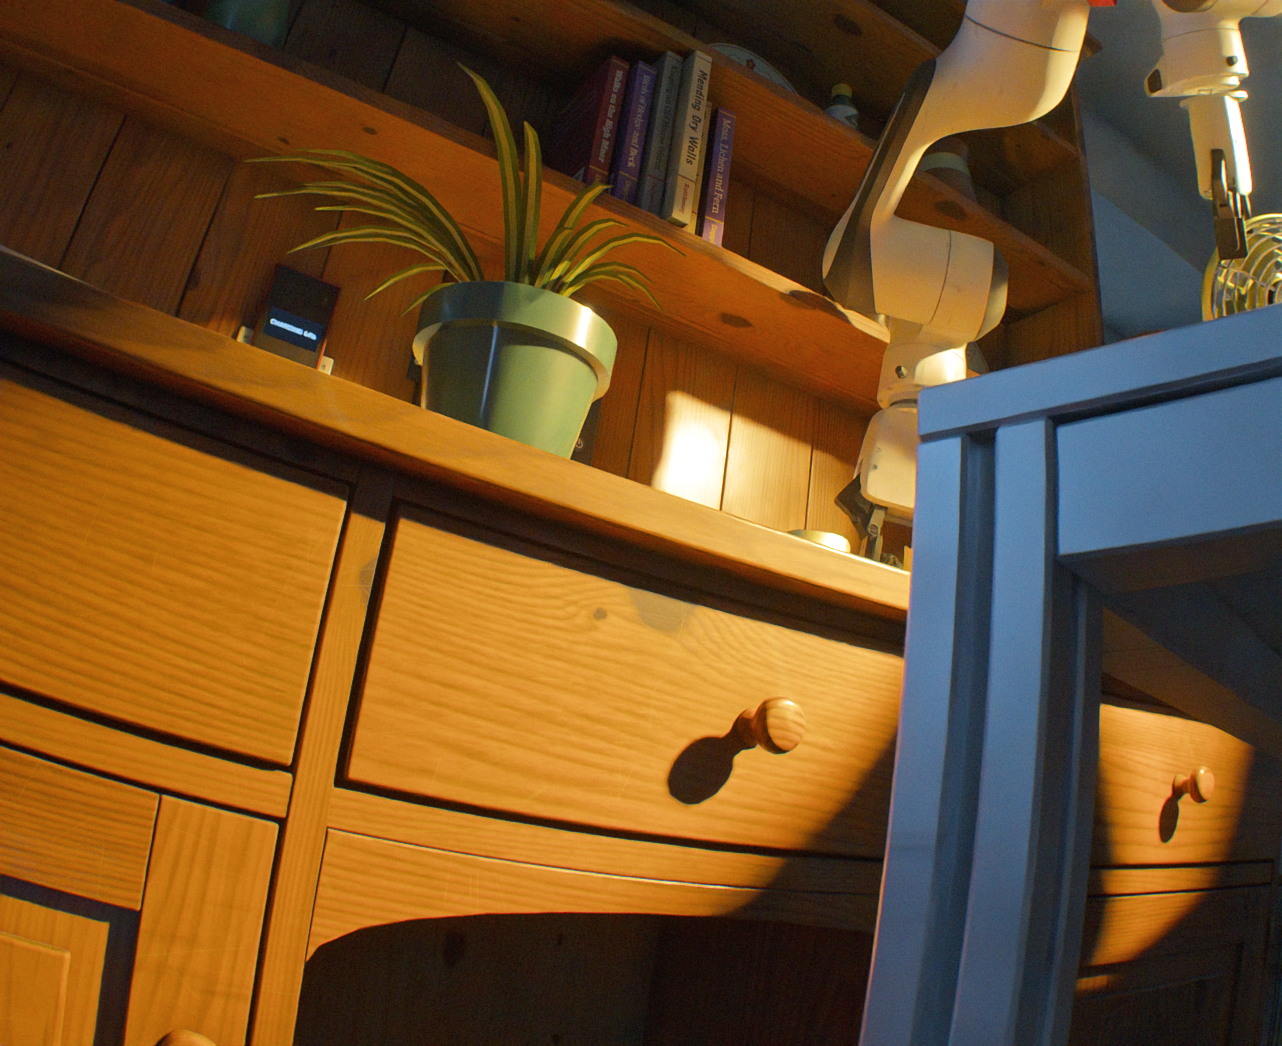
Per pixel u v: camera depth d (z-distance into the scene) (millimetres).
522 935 941
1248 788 924
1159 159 2235
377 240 740
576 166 1119
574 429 694
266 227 1029
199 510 495
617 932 993
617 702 586
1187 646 321
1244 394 215
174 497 490
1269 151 2115
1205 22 904
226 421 522
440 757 522
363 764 499
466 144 973
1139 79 2018
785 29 1460
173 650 467
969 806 228
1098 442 239
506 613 568
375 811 499
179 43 868
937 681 242
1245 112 2024
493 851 524
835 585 663
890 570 693
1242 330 219
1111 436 237
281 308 995
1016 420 257
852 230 974
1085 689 239
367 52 1154
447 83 1201
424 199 690
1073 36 827
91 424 477
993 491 261
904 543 1367
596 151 1096
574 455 1101
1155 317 2414
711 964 926
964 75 869
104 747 437
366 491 551
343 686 511
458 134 972
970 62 863
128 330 477
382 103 938
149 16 836
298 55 1105
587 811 555
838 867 635
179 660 467
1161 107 2078
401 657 529
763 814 613
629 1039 956
